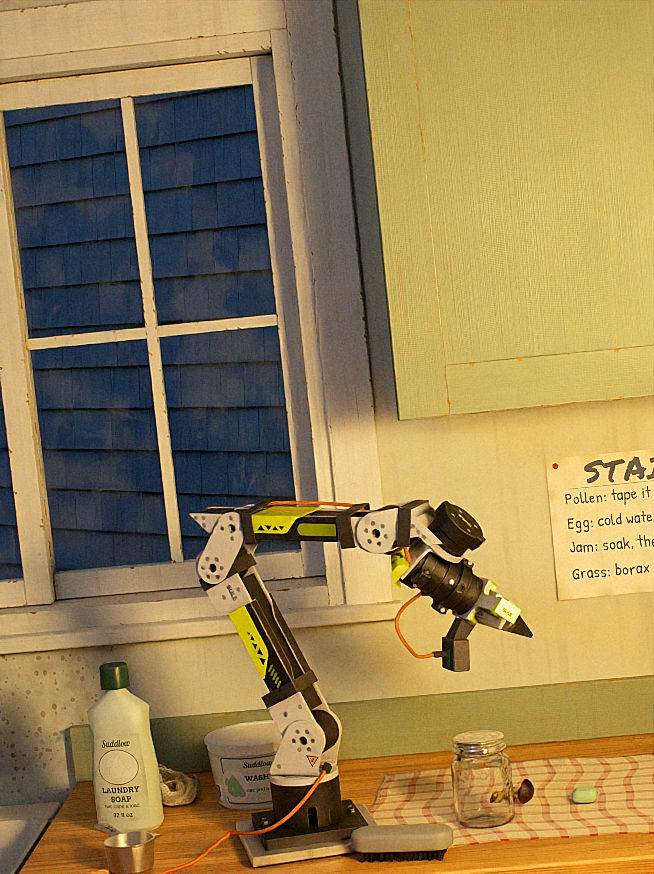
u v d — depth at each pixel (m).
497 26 2.930
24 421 3.398
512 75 2.935
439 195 2.959
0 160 3.356
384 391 3.309
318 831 2.868
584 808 2.955
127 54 3.277
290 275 3.381
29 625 3.381
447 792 3.108
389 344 3.301
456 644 2.813
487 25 2.930
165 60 3.279
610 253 2.954
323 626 3.354
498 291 2.968
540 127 2.941
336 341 3.293
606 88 2.930
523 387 2.972
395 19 2.929
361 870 2.782
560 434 3.301
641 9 2.916
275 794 2.904
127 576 3.447
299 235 3.291
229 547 2.886
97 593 3.453
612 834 2.824
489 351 2.978
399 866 2.783
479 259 2.965
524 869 2.733
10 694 3.395
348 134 3.270
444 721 3.337
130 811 3.059
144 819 3.061
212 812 3.133
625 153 2.938
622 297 2.959
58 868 2.929
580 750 3.268
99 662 3.381
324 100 3.255
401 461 3.319
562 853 2.766
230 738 3.160
